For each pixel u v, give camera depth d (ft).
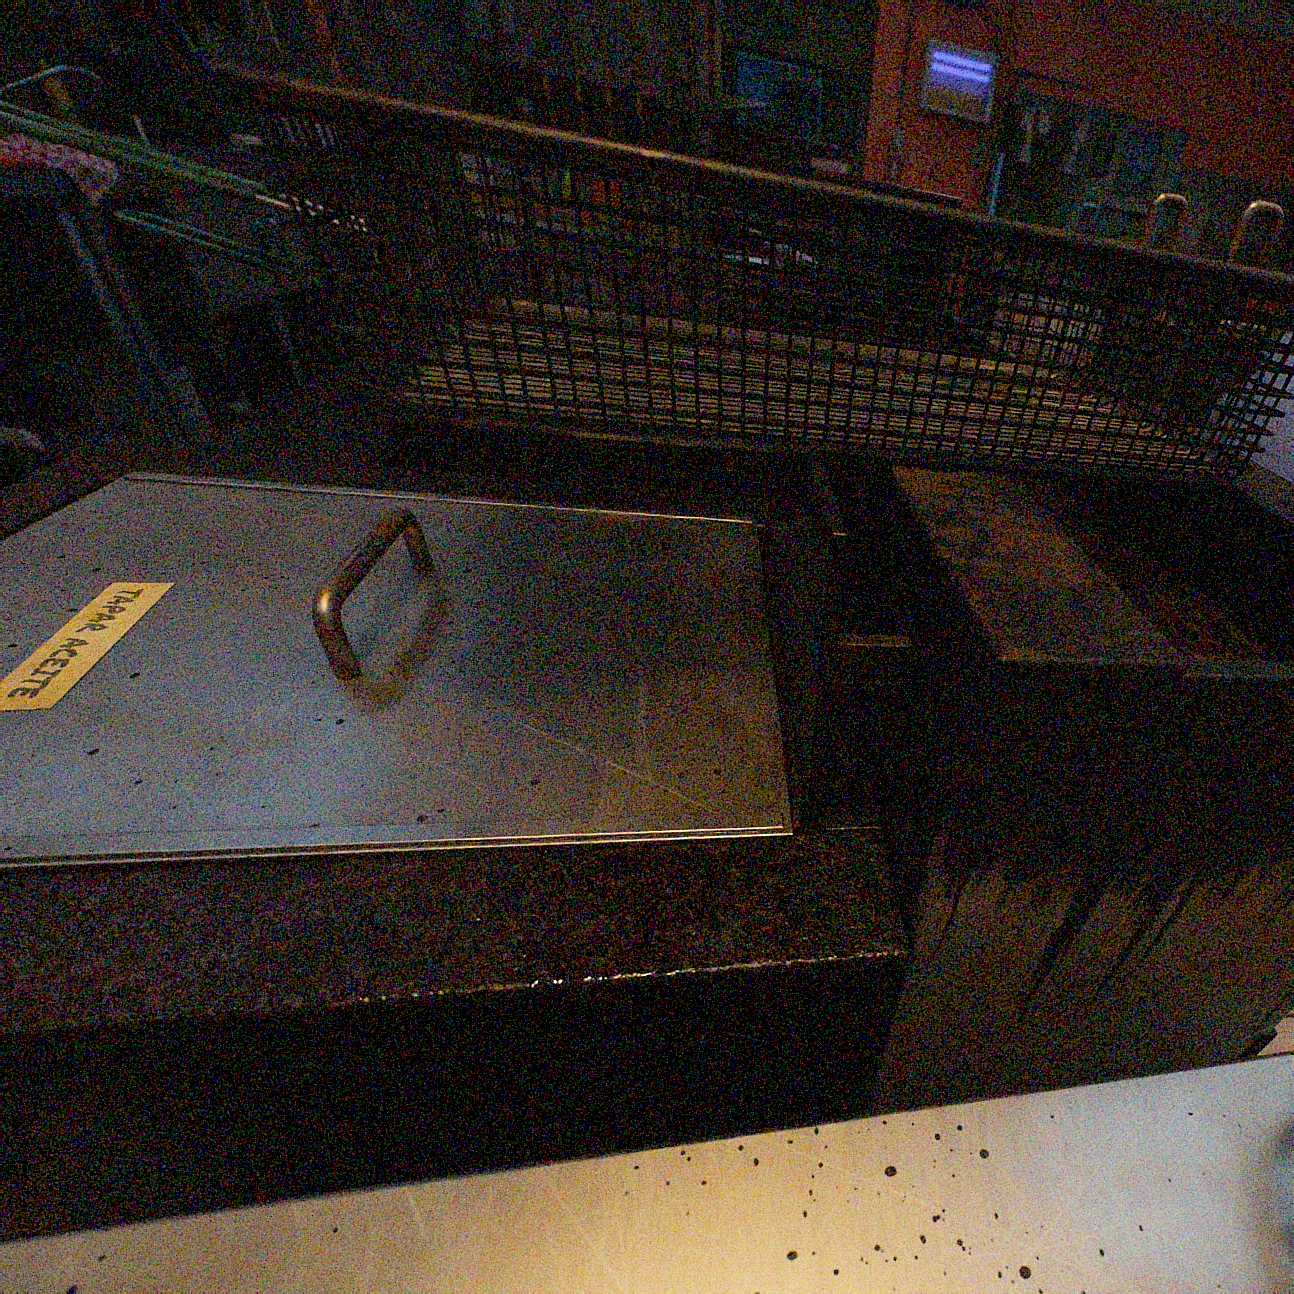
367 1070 0.753
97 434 5.539
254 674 0.985
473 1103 0.845
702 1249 0.608
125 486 1.347
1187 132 14.651
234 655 1.010
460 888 0.776
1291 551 1.109
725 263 0.690
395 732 0.938
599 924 0.768
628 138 12.899
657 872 0.836
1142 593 1.139
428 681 1.032
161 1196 0.845
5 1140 0.708
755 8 23.334
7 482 5.535
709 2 12.000
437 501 1.503
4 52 6.413
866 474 1.033
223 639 1.034
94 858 0.725
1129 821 0.726
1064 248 0.743
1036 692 0.579
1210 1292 0.642
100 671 0.942
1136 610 0.651
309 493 1.444
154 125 7.416
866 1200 0.657
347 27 0.764
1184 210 1.216
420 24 11.527
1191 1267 0.656
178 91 8.074
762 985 0.797
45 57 6.806
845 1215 0.645
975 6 12.238
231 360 9.058
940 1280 0.617
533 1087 0.848
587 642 1.176
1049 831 0.710
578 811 0.879
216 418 9.120
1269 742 0.684
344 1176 0.904
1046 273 15.335
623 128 12.798
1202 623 1.083
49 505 1.272
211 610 1.084
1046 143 27.252
